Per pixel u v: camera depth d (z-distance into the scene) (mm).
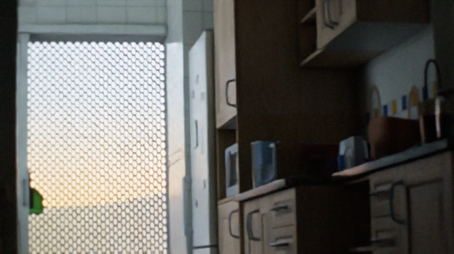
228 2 5377
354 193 4084
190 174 6346
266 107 5199
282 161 5180
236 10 5234
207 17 6484
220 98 5609
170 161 6981
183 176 6386
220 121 5604
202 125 5875
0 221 3010
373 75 5040
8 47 3154
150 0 7173
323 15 4563
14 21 3167
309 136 5220
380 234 3600
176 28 6690
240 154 5147
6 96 3135
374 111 5027
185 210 6220
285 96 5223
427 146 3092
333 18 4563
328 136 5237
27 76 6903
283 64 5242
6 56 3150
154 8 7171
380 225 3581
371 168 3617
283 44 5254
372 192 3526
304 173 5192
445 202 3002
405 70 4597
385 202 3536
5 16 3164
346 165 4052
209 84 5779
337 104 5266
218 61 5700
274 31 5254
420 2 4296
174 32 6783
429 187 3147
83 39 7169
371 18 4248
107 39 7195
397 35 4523
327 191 4126
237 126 5162
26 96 6886
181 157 6469
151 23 7154
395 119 3923
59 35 7033
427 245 3143
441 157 3035
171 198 6938
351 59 5057
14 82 3145
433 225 3096
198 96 6013
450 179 2966
